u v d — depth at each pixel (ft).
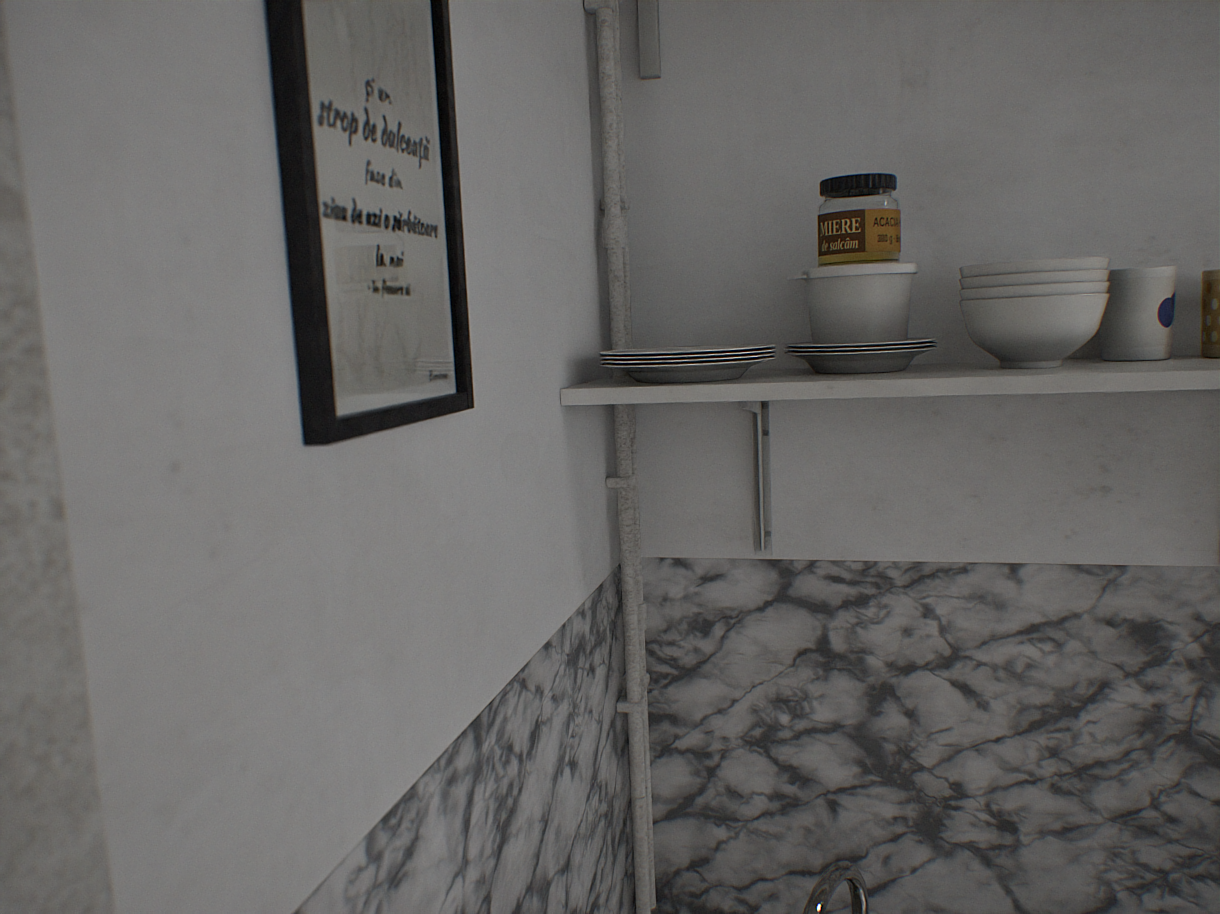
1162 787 3.944
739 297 4.092
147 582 1.426
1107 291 3.503
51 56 1.265
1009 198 3.777
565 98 3.534
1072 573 3.912
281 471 1.762
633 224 4.159
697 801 4.463
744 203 4.031
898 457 4.023
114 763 1.359
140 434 1.415
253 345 1.684
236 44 1.646
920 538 4.048
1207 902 3.965
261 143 1.712
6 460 1.176
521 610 3.014
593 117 3.914
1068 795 4.042
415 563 2.293
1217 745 3.869
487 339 2.758
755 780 4.378
